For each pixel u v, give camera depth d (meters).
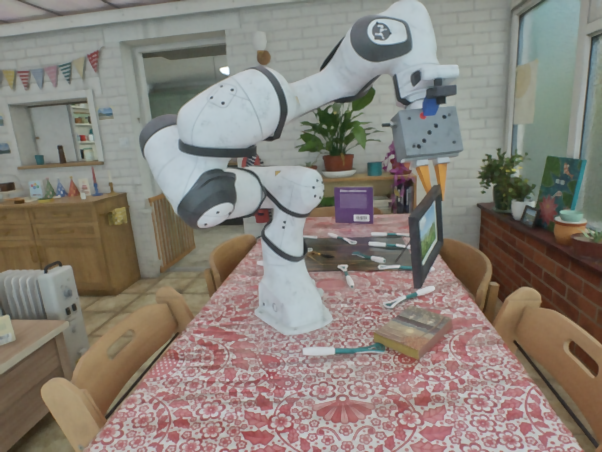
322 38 2.716
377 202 2.736
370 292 1.059
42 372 1.548
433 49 0.643
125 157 3.134
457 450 0.522
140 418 0.623
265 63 2.794
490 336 0.789
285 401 0.643
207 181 0.562
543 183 2.102
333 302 1.011
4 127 3.211
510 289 2.369
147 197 3.267
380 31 0.602
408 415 0.593
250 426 0.592
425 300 0.988
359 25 0.607
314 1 2.664
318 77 0.706
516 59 2.507
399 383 0.671
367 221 1.848
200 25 2.802
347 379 0.691
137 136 3.138
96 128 3.090
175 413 0.630
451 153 0.656
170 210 3.901
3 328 1.465
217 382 0.705
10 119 3.170
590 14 1.708
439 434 0.552
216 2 2.705
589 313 1.573
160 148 0.593
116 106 3.040
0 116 3.188
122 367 0.871
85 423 0.679
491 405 0.602
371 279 1.152
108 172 3.071
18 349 1.433
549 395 1.621
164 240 3.407
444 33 2.606
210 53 4.808
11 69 3.078
